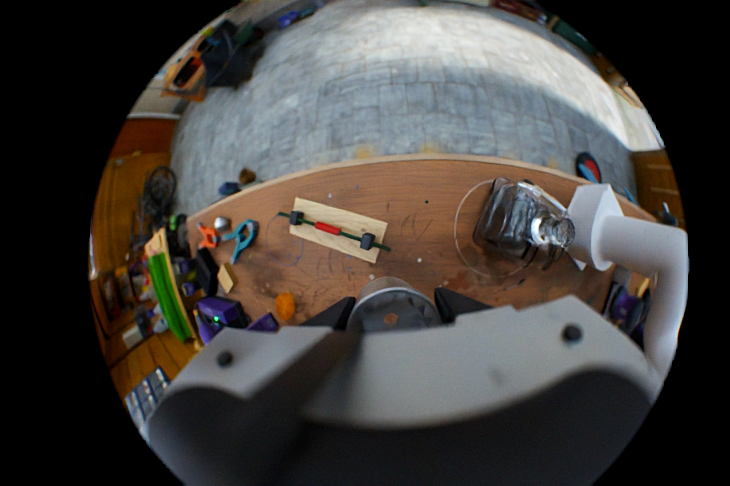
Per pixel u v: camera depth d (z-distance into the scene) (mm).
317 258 324
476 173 238
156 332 434
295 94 949
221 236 360
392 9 469
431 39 637
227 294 421
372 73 842
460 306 72
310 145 1085
